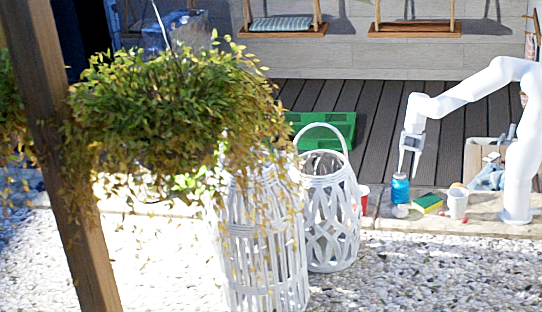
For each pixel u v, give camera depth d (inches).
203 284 107.08
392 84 228.14
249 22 216.04
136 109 72.86
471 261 106.05
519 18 212.55
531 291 99.11
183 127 65.92
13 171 140.56
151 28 193.22
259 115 65.79
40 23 67.92
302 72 237.30
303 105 220.77
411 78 229.50
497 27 215.39
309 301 102.00
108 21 284.29
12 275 113.18
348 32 227.17
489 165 127.79
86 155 68.16
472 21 216.33
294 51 234.46
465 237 111.09
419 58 225.73
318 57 233.51
